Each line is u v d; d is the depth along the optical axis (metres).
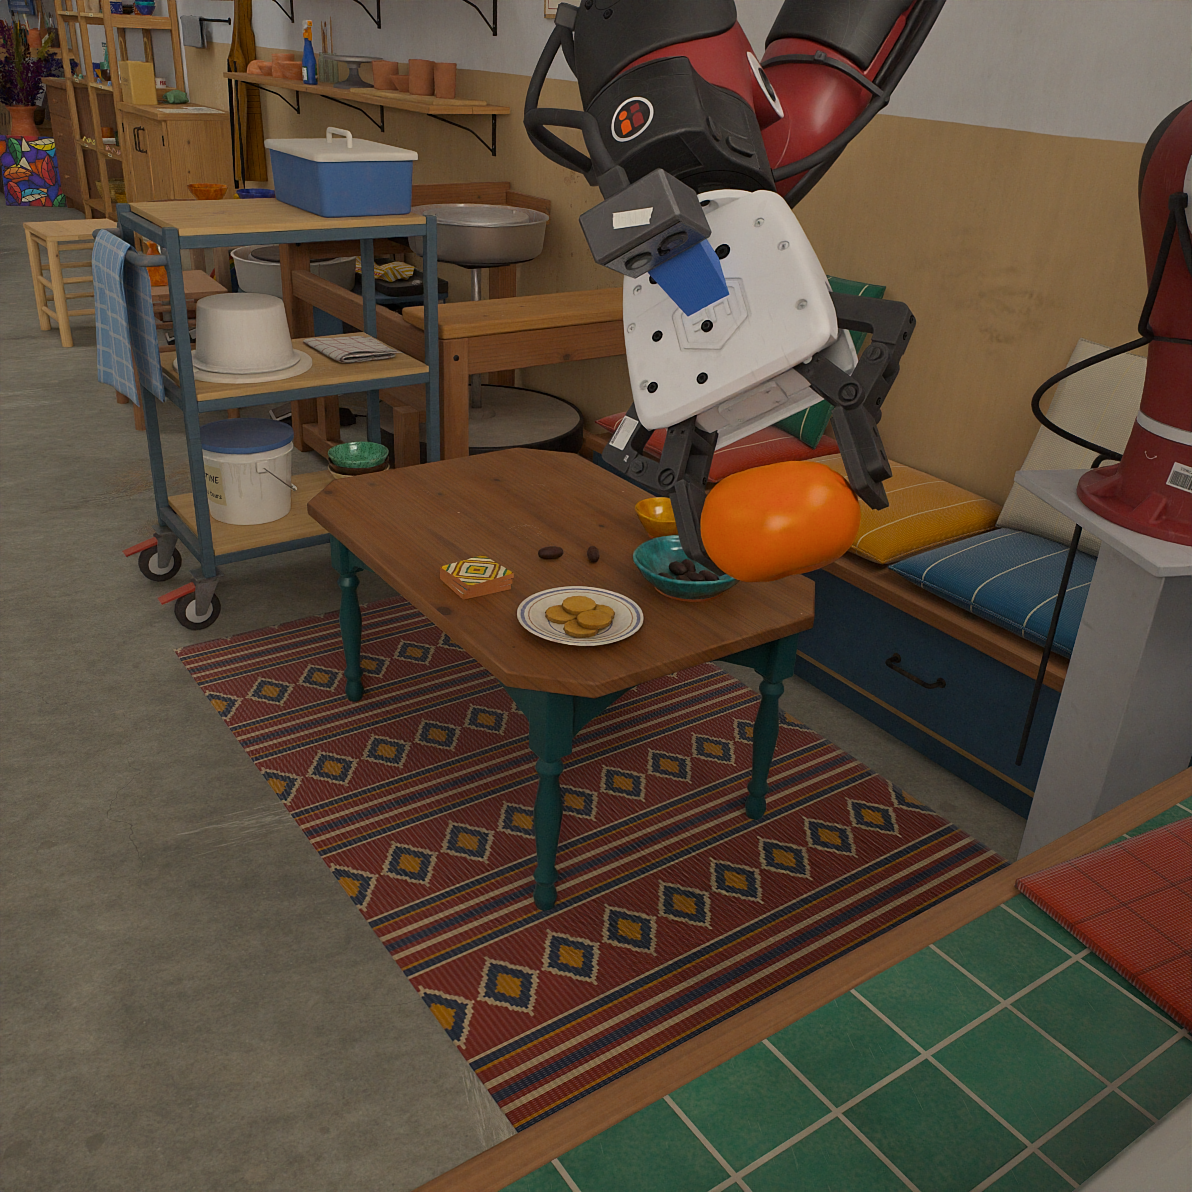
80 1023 1.572
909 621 2.177
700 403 0.524
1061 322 2.305
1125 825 0.594
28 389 4.135
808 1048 0.453
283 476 2.635
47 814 1.974
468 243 3.072
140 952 1.696
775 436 2.733
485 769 2.148
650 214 0.470
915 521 2.299
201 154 5.789
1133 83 2.083
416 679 2.431
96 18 6.497
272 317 2.471
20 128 7.724
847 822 2.054
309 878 1.859
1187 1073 0.450
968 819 2.086
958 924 0.522
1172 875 0.551
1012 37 2.257
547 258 3.783
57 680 2.366
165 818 1.979
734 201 0.546
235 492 2.585
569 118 0.505
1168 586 1.094
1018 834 2.053
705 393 0.521
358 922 1.773
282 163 2.500
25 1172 1.368
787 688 2.478
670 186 0.469
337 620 2.652
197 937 1.729
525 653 1.637
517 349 2.843
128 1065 1.513
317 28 4.832
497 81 3.795
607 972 1.699
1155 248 1.002
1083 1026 0.470
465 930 1.764
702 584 1.760
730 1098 0.429
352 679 2.312
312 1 4.815
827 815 2.070
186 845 1.918
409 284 4.179
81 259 6.293
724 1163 0.405
